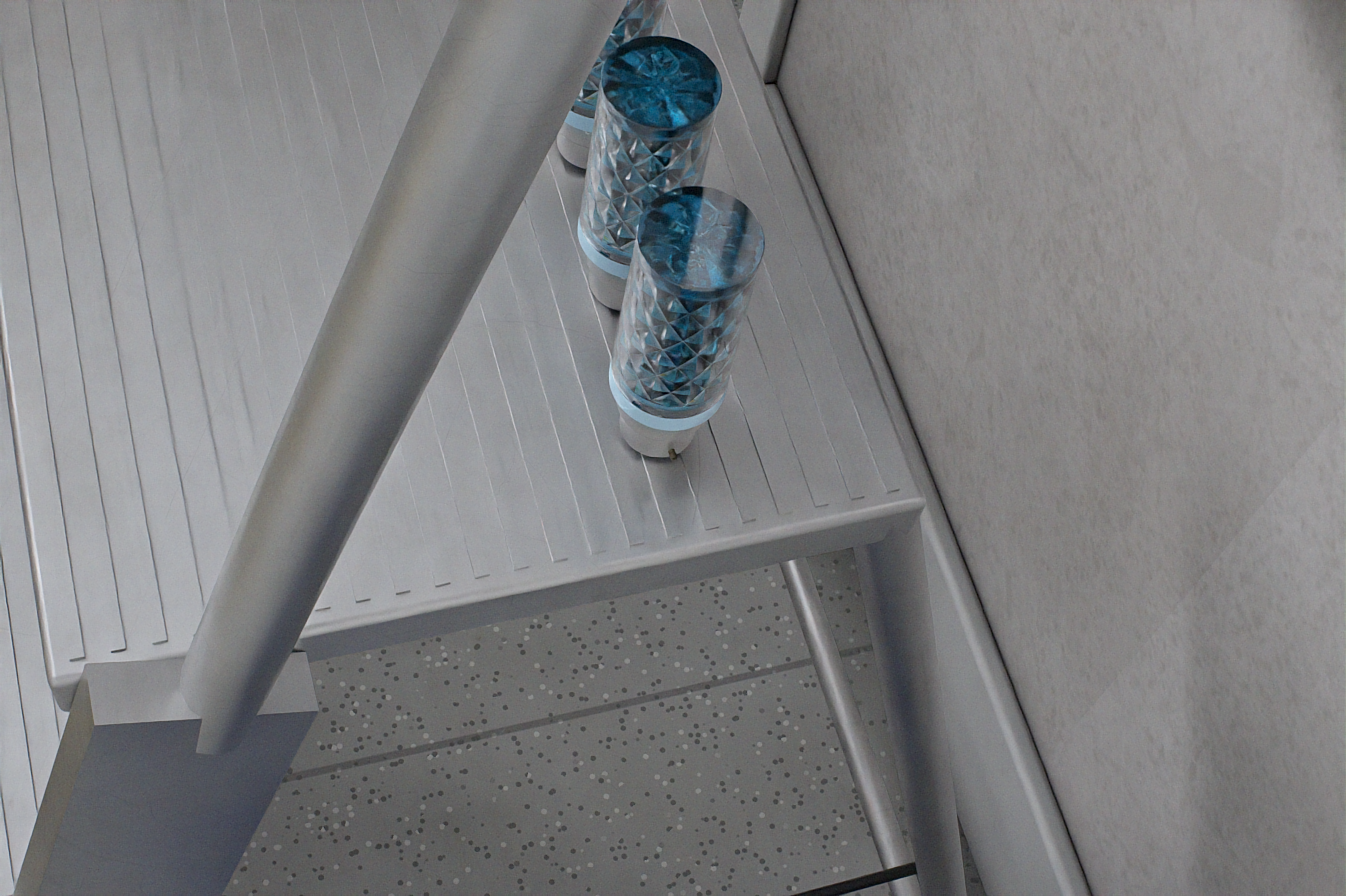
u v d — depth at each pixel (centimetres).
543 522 52.9
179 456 52.6
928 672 65.5
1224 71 73.6
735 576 120.0
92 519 51.2
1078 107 85.9
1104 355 88.1
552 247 57.5
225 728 49.1
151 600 50.2
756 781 113.5
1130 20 79.8
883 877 86.2
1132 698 91.7
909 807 77.7
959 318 103.7
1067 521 95.3
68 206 56.2
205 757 50.7
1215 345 78.3
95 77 58.7
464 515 52.7
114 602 50.1
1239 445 77.9
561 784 111.8
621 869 109.7
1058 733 101.0
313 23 60.8
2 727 63.3
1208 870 87.1
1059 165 88.8
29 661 64.6
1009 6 90.6
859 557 58.3
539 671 115.2
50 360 53.6
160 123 58.1
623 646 116.7
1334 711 74.4
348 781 110.2
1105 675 94.2
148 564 50.7
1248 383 76.3
